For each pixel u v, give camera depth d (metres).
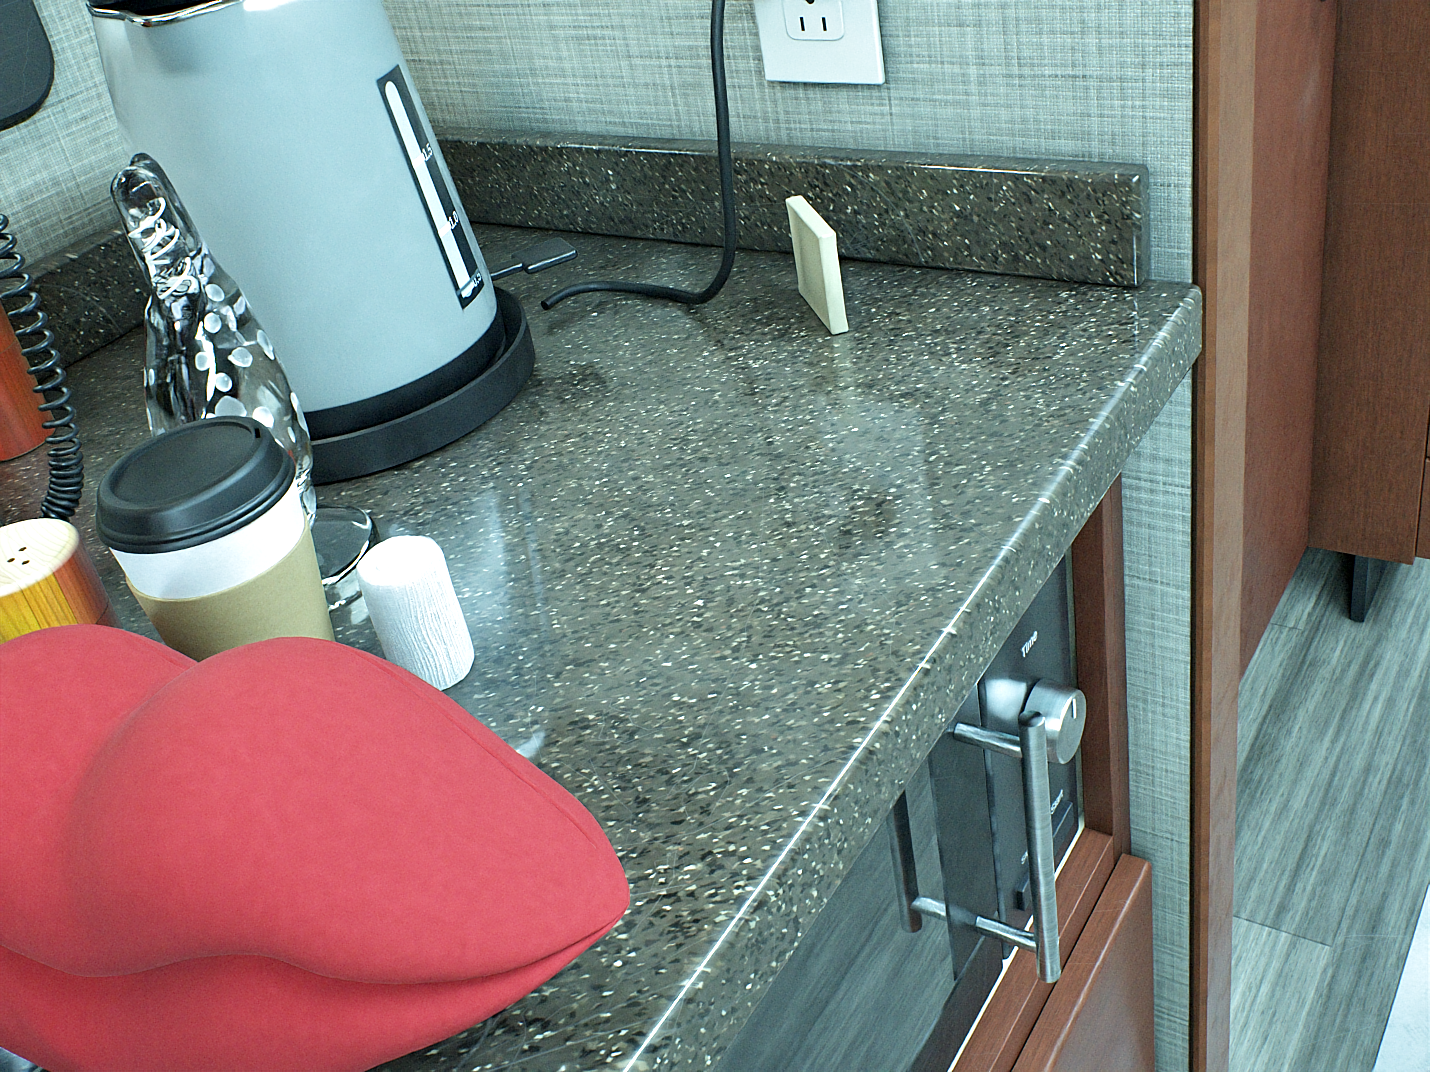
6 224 0.608
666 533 0.607
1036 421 0.633
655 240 0.873
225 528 0.475
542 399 0.726
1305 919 1.503
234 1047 0.349
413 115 0.676
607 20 0.830
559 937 0.353
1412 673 1.773
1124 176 0.694
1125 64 0.685
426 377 0.693
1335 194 1.599
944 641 0.524
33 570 0.499
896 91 0.756
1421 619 1.850
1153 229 0.720
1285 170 1.429
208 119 0.619
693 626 0.551
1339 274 1.643
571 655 0.549
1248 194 0.740
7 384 0.752
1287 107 1.395
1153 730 0.891
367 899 0.333
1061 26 0.691
